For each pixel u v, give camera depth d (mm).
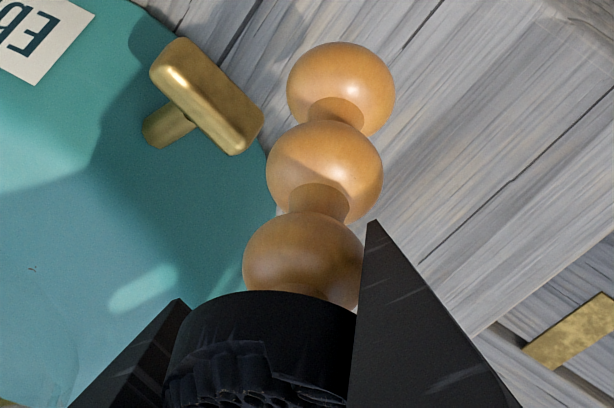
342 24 247
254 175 273
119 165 240
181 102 229
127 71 252
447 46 239
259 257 167
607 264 668
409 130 259
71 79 244
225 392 146
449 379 115
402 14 238
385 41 245
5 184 237
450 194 266
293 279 165
